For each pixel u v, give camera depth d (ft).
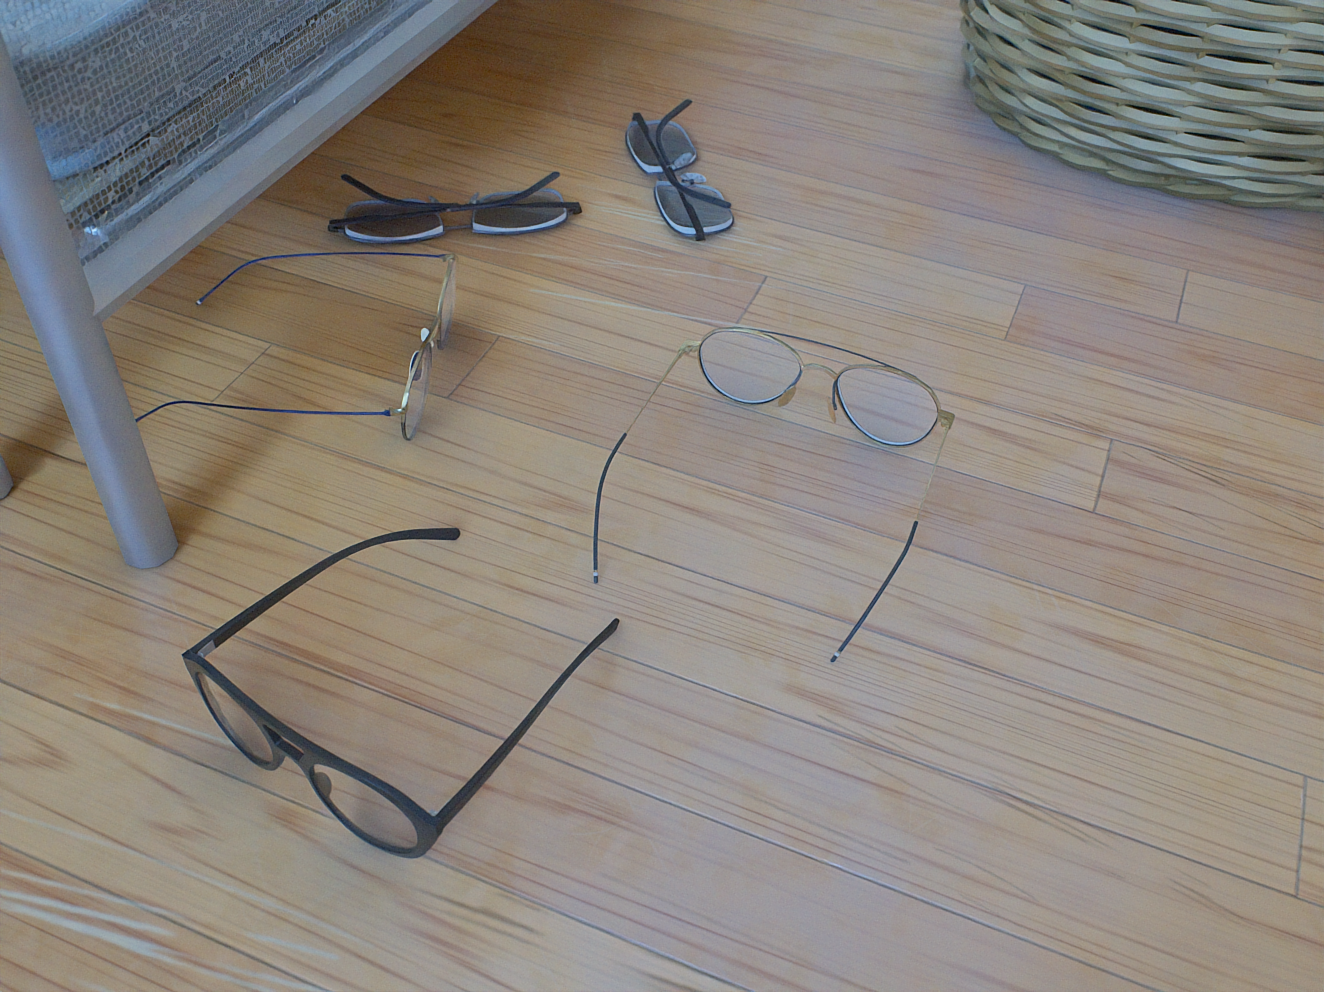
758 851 1.566
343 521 1.929
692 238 2.496
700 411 2.137
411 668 1.741
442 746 1.655
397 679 1.728
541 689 1.725
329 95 1.917
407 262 2.404
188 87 1.764
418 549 1.895
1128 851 1.586
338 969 1.443
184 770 1.616
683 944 1.479
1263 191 2.600
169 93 1.749
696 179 2.595
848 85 2.961
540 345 2.244
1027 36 2.607
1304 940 1.512
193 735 1.653
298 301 2.307
